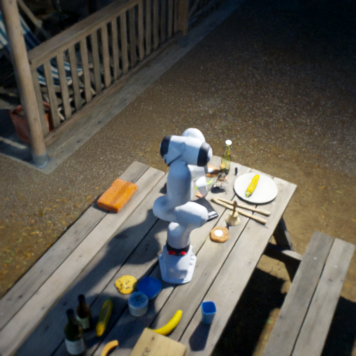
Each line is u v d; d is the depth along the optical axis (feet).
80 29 12.680
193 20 18.990
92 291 7.331
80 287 7.377
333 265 9.131
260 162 13.600
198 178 7.760
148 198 8.885
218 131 14.609
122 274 7.585
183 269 7.442
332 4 22.260
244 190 9.128
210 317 6.823
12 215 11.724
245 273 7.692
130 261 7.781
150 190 10.518
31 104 11.871
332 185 12.989
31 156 13.415
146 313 7.082
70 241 9.317
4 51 13.822
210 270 7.708
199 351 6.674
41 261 8.936
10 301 8.286
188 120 15.002
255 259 7.912
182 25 18.306
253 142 14.293
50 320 6.945
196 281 7.539
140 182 10.655
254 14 21.212
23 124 13.246
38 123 12.334
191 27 20.012
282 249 9.541
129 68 17.291
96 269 7.639
